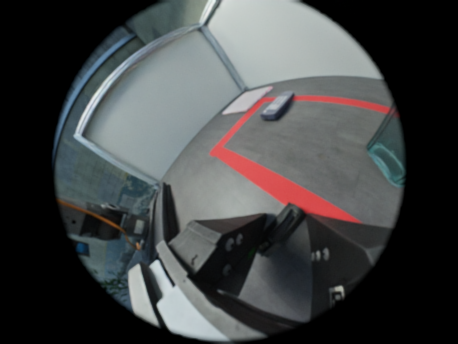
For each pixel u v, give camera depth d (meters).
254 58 0.293
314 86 0.170
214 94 0.463
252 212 0.115
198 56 0.297
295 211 0.070
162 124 0.378
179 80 0.323
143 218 0.159
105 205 0.083
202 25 0.176
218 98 0.489
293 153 0.125
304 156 0.111
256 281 0.057
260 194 0.123
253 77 0.409
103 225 0.064
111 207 0.094
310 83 0.189
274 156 0.143
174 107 0.377
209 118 0.518
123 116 0.239
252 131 0.215
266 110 0.197
